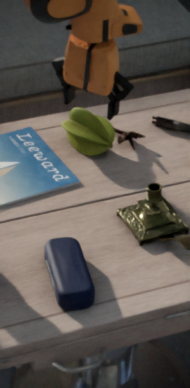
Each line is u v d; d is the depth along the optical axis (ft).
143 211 6.610
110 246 6.456
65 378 7.873
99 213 6.702
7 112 8.849
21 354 5.830
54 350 5.902
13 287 6.135
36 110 8.950
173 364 8.045
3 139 7.260
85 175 7.010
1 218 6.624
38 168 7.016
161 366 8.018
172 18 9.297
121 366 7.515
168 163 7.154
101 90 6.798
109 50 6.639
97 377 7.548
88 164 7.108
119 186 6.931
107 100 9.175
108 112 6.929
